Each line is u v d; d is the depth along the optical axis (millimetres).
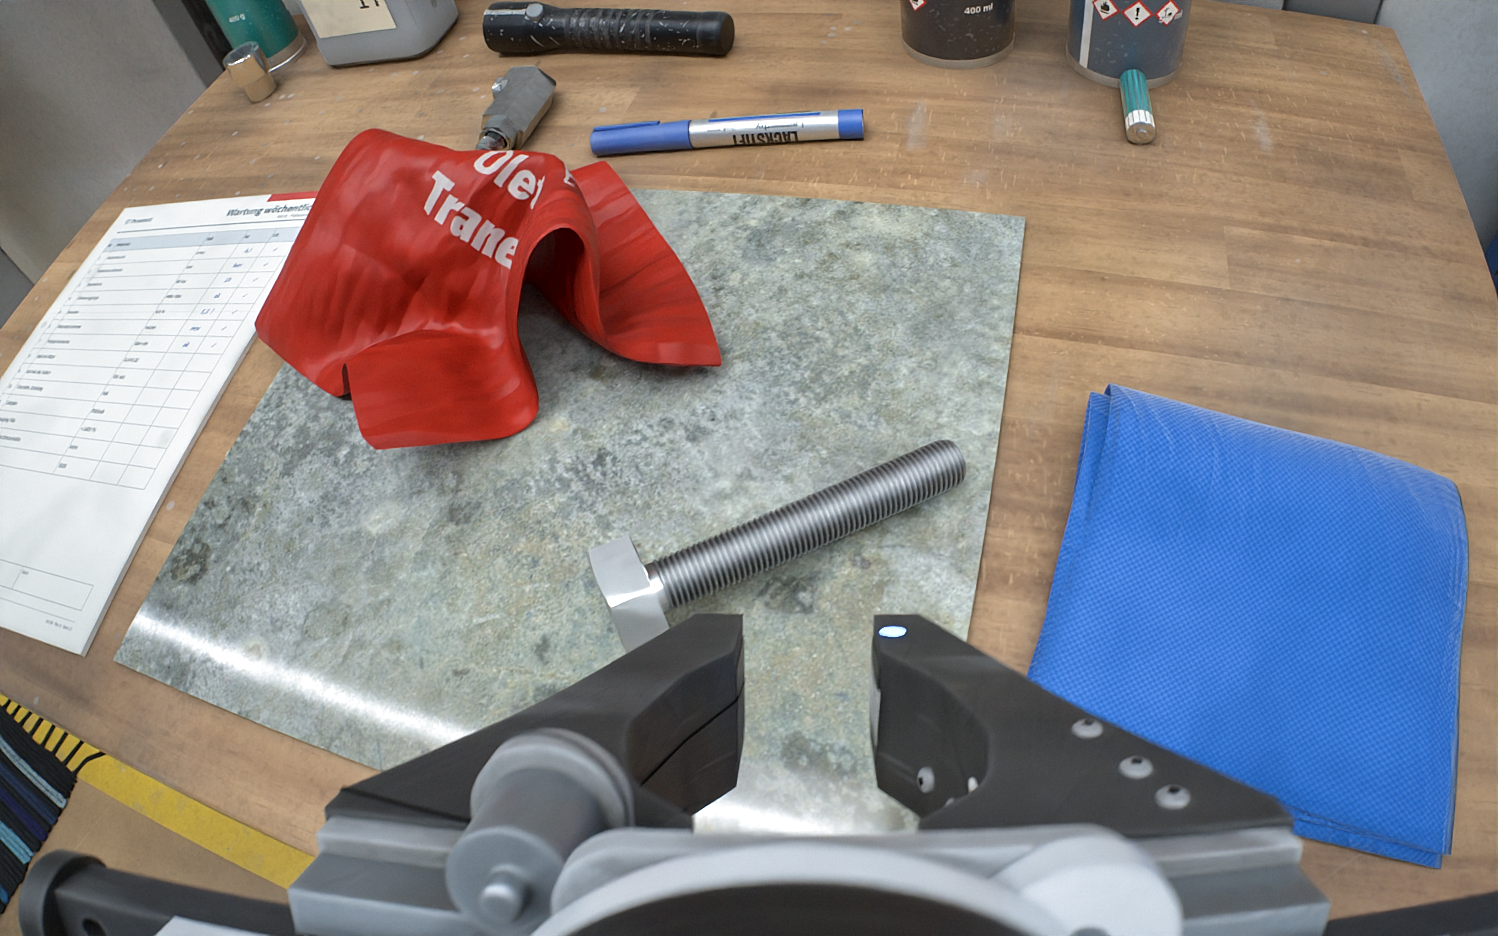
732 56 505
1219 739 247
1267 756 241
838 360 357
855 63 482
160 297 466
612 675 134
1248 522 272
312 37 637
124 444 401
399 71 569
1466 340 318
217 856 1133
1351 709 242
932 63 469
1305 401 315
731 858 60
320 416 386
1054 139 421
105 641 338
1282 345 332
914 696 137
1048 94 443
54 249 1146
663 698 128
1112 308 355
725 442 343
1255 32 458
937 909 55
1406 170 378
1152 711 256
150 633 333
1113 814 89
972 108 444
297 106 571
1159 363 336
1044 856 63
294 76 601
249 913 82
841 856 60
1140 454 285
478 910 73
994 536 306
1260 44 450
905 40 477
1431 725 234
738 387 357
